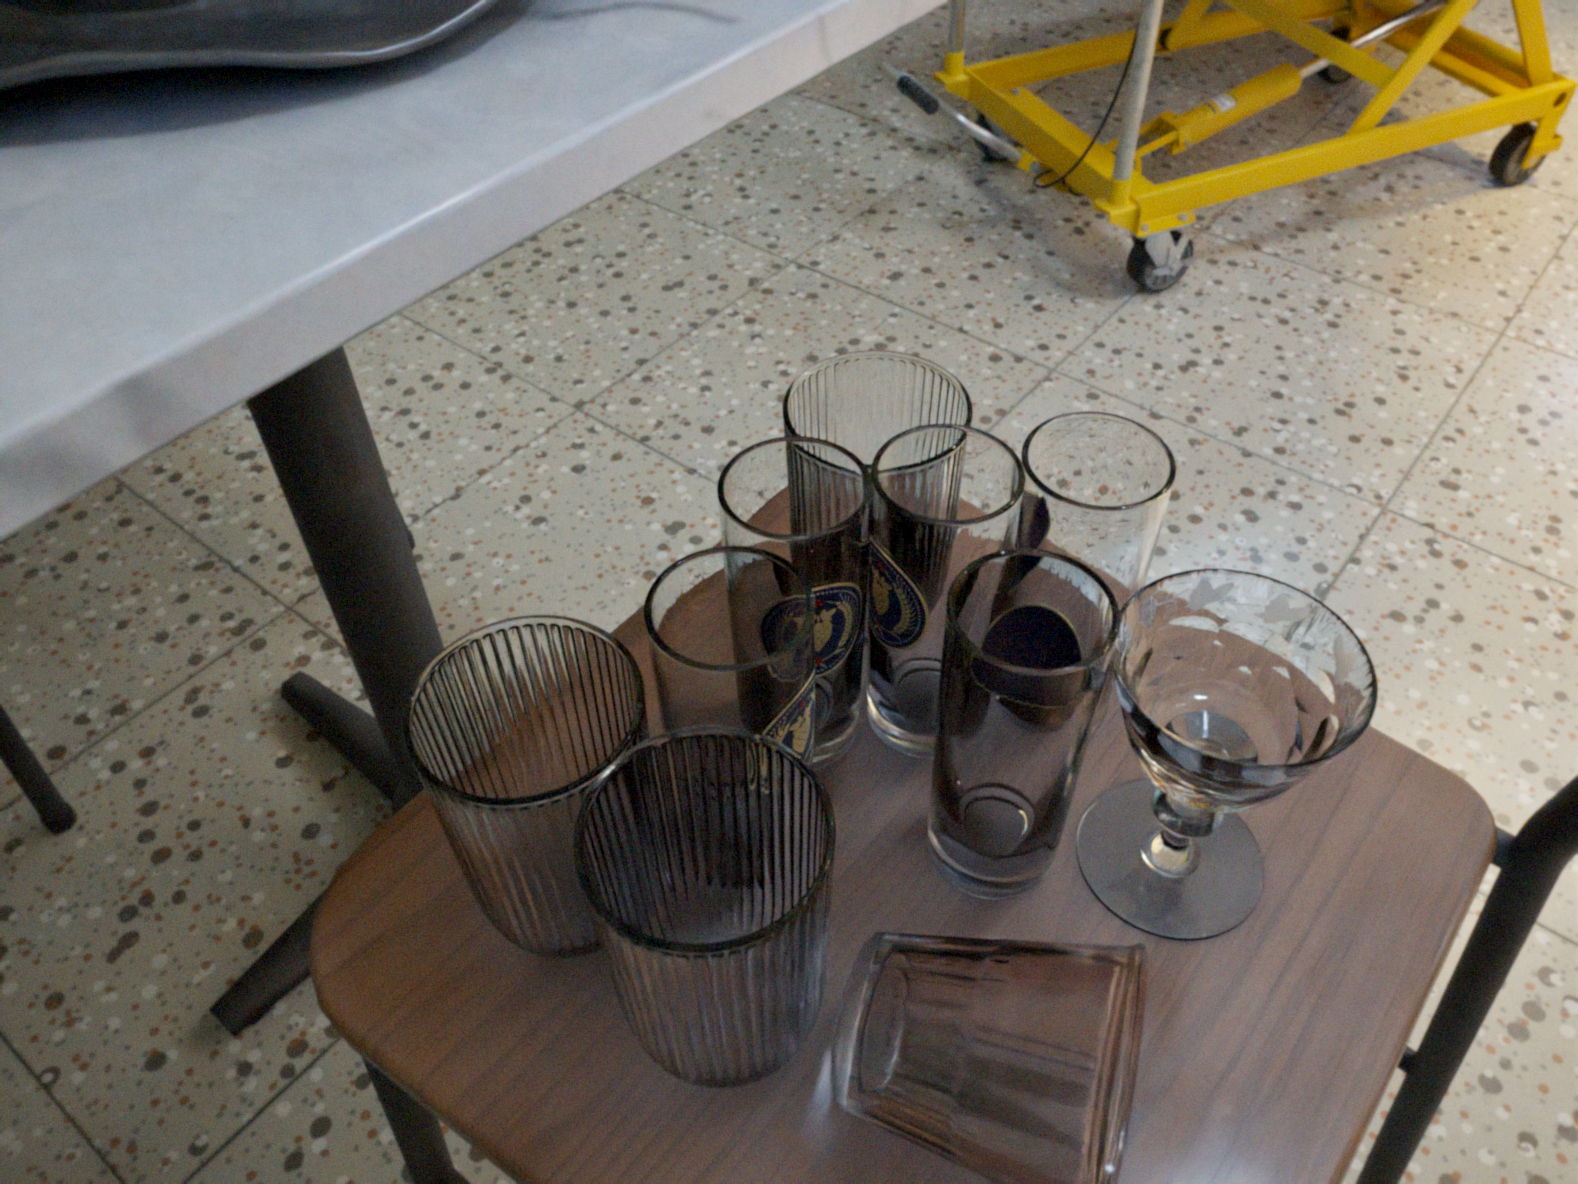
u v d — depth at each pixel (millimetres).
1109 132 1907
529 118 341
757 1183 421
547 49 373
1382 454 1368
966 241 1691
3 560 1285
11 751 985
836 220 1735
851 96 2007
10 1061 912
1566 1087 882
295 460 724
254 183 318
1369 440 1385
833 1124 434
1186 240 1540
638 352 1523
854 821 521
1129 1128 431
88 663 1184
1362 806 522
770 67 384
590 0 399
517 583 1249
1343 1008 460
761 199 1779
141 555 1287
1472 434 1389
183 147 333
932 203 1763
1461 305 1567
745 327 1557
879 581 477
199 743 1115
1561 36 2134
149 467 1385
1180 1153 425
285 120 343
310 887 1011
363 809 1063
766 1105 439
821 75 2063
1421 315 1553
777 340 1536
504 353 1526
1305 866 502
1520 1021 916
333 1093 893
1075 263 1648
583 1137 432
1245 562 1254
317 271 289
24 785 1008
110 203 312
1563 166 1814
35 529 1317
